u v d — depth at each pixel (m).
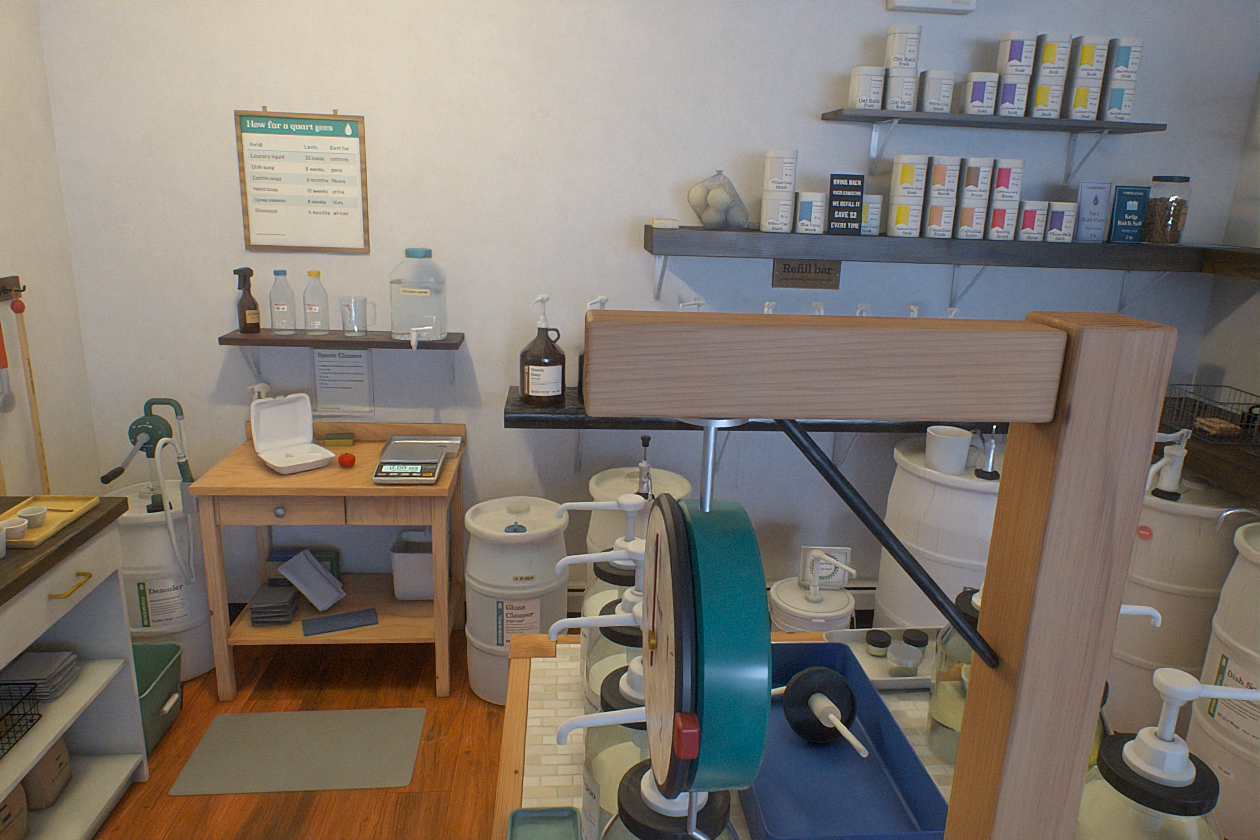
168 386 3.157
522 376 2.989
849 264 3.266
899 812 1.208
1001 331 0.476
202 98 2.911
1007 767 0.545
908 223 2.957
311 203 3.024
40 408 2.842
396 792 2.533
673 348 0.461
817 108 3.102
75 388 3.047
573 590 3.508
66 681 2.289
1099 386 0.480
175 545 2.760
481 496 3.381
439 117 2.995
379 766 2.633
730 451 3.425
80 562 2.134
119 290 3.052
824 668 1.351
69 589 2.034
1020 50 2.881
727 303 3.264
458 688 3.063
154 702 2.645
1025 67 2.895
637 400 0.467
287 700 2.954
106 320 3.075
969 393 0.483
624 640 1.180
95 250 3.009
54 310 2.914
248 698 2.957
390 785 2.556
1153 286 3.401
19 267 2.721
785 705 1.342
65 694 2.251
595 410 0.466
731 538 0.484
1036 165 3.230
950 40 3.081
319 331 3.106
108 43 2.841
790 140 3.124
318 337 2.991
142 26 2.837
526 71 2.981
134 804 2.444
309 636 2.925
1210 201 3.329
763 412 0.475
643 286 3.217
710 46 3.013
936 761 1.327
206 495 2.739
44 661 2.280
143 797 2.473
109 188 2.960
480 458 3.339
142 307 3.075
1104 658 0.529
